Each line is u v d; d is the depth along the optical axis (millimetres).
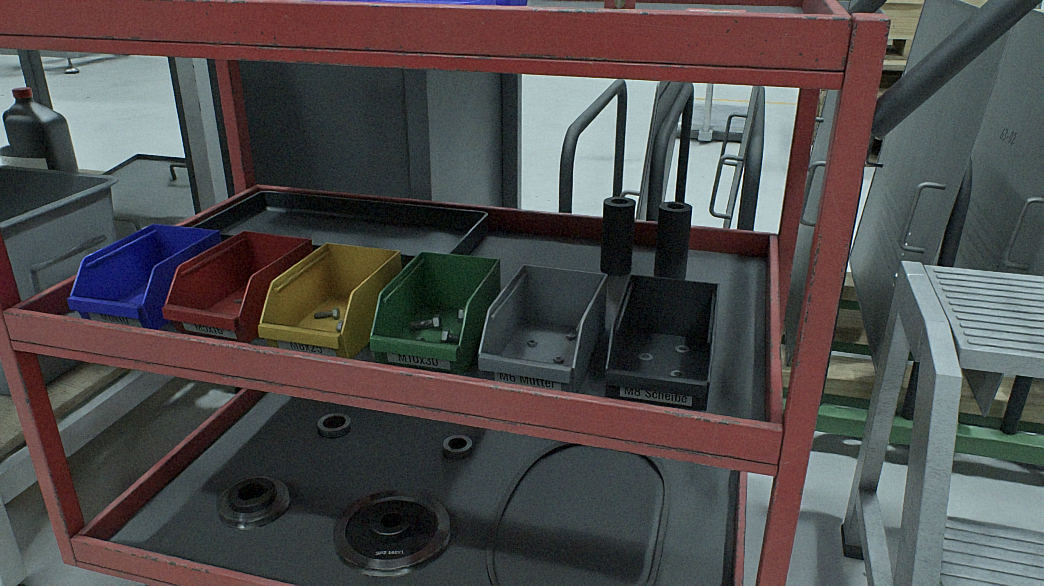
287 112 1651
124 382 1393
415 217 1269
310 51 677
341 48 669
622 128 2099
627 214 1060
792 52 573
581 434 758
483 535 1108
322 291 1002
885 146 1946
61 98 4776
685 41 591
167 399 1731
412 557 1047
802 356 664
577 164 3461
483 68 641
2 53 5648
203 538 1102
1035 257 1361
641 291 915
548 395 751
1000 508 1410
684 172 2101
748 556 1301
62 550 1065
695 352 889
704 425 717
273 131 1678
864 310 1806
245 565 1055
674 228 1045
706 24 582
